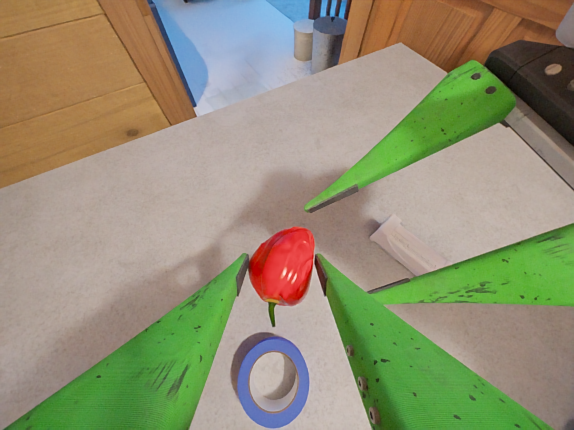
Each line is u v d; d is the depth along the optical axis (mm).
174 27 2329
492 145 605
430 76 745
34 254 464
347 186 135
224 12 2481
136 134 825
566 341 393
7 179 717
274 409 318
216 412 348
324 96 697
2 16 474
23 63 541
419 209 514
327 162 577
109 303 420
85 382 53
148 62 658
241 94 1836
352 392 360
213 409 350
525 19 637
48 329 400
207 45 2172
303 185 544
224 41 2206
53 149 720
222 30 2303
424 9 796
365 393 61
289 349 346
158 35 622
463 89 118
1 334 397
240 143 606
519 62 107
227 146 601
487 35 706
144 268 451
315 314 412
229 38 2231
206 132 625
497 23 675
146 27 595
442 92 123
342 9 2521
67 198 526
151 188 539
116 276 443
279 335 397
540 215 507
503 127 636
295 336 396
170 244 474
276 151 593
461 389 52
